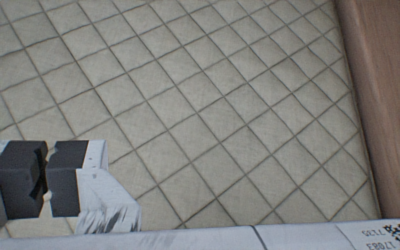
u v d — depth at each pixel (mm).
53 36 453
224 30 523
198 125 422
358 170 436
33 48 434
